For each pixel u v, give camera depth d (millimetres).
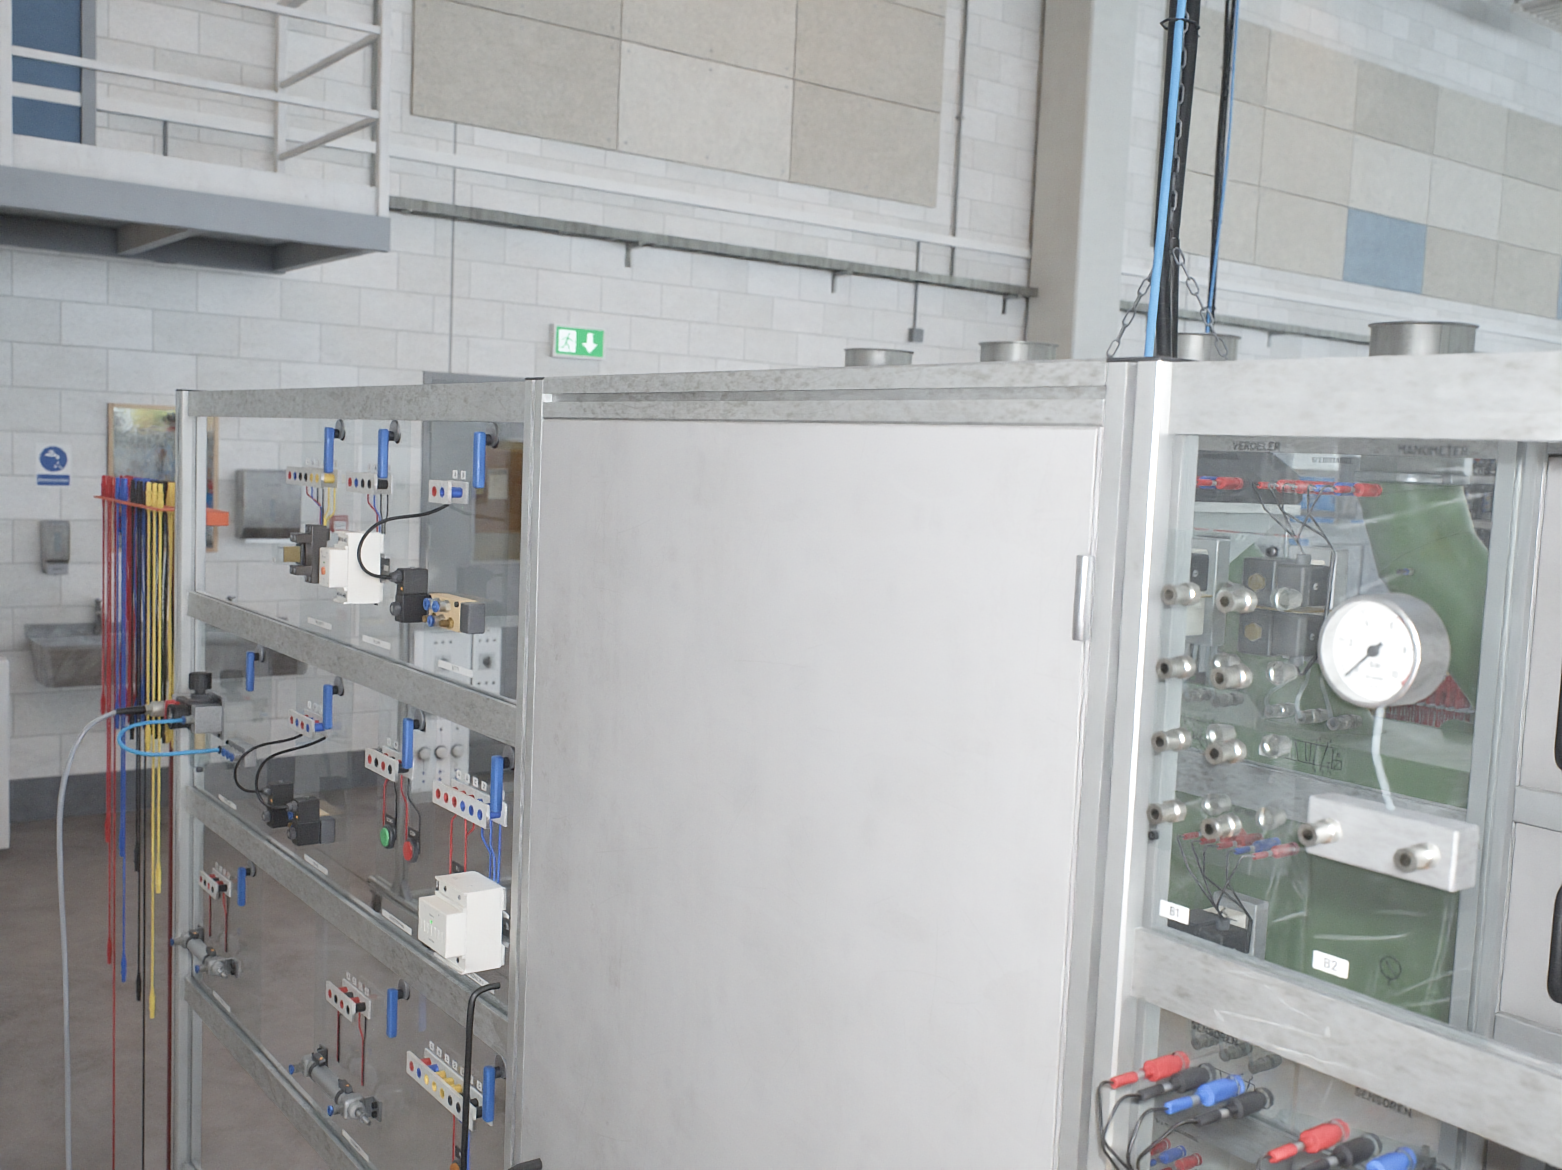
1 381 6703
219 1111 4070
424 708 1694
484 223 7997
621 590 1314
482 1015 1586
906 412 1009
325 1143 1984
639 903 1300
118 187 5626
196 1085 2557
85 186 5558
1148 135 11021
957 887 975
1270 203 11891
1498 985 1181
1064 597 895
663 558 1257
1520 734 1163
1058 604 899
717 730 1197
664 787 1263
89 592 7007
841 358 9522
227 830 2311
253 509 7290
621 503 1311
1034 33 10241
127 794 7197
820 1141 1098
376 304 7690
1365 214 12665
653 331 8682
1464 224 13584
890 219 9649
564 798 1406
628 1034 1319
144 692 2797
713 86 8721
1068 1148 904
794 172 9122
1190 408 833
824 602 1082
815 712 1093
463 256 7945
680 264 8746
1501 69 13762
